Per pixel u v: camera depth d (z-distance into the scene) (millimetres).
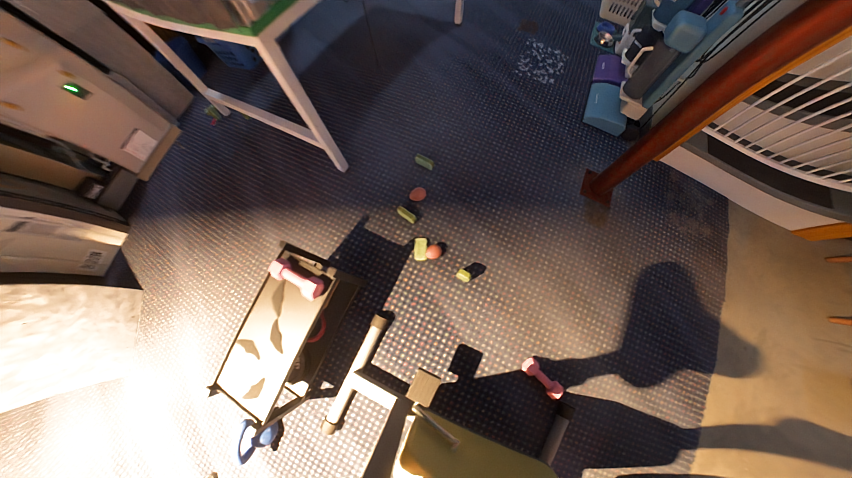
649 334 885
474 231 1039
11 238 760
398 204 1088
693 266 952
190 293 1004
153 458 789
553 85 1265
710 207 1029
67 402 863
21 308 631
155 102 1141
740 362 821
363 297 978
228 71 1443
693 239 987
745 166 885
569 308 933
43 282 882
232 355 649
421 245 1008
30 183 887
